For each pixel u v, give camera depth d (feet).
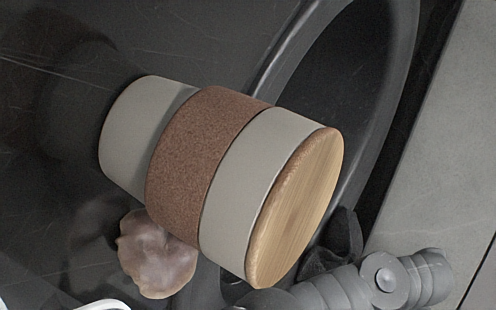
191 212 1.189
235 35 1.520
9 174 1.104
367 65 2.720
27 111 1.068
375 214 3.340
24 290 1.299
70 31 1.060
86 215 1.362
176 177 1.179
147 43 1.254
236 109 1.185
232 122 1.166
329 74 2.836
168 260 1.497
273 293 0.510
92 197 1.350
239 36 1.538
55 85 1.095
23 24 0.966
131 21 1.180
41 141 1.134
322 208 1.360
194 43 1.392
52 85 1.088
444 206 3.235
